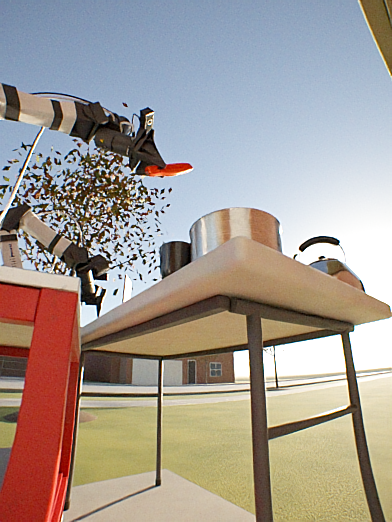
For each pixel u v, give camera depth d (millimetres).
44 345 212
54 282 236
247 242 317
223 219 428
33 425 185
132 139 621
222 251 333
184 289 390
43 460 179
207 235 434
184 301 435
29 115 511
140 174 665
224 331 700
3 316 207
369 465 494
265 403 367
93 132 619
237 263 309
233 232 414
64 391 206
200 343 922
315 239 753
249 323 417
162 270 531
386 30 1850
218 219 432
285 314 468
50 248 843
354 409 530
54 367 209
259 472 325
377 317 611
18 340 630
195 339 831
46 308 224
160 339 833
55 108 538
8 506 163
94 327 730
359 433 522
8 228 737
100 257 934
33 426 185
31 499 168
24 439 179
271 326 651
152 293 466
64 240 858
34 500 168
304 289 388
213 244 420
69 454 754
